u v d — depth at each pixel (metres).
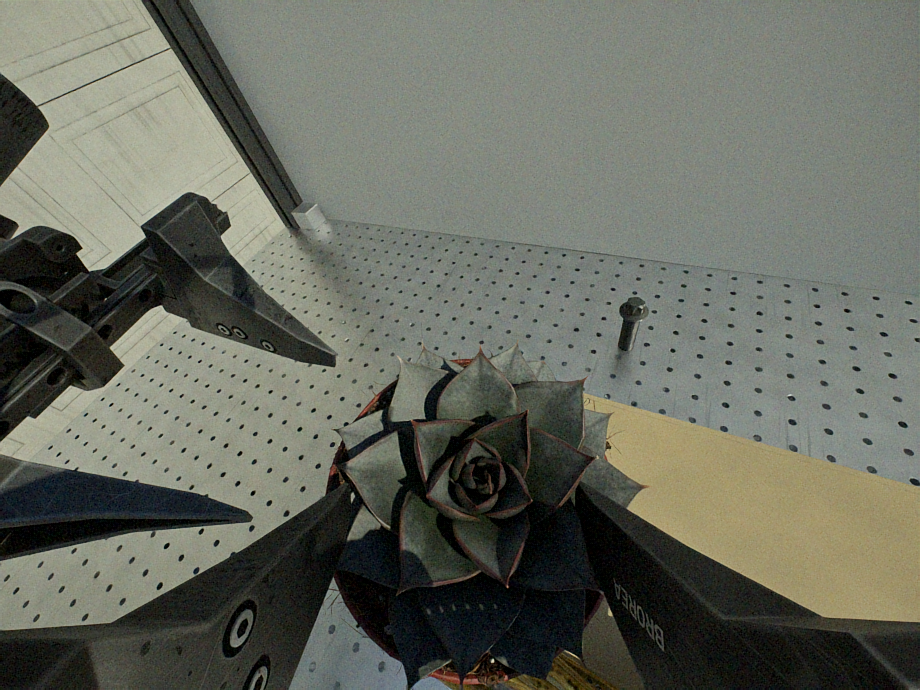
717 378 0.367
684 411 0.353
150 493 0.104
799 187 0.355
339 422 0.421
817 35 0.278
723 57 0.310
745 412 0.341
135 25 1.393
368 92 0.479
